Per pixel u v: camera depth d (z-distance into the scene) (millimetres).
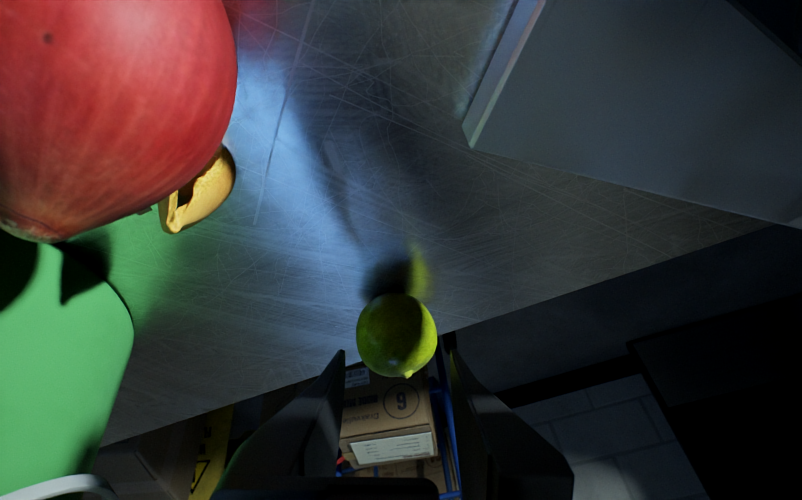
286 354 275
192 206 159
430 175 191
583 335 1948
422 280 238
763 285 1803
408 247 220
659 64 147
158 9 92
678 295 1802
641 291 1762
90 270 207
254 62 152
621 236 227
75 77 84
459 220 210
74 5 82
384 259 224
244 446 132
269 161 180
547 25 135
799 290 1849
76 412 181
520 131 160
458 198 201
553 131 161
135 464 1253
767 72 152
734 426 1650
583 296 1753
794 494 1468
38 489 136
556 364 2101
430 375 2074
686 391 1785
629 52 143
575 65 145
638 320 1903
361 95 164
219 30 108
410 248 220
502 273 239
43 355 172
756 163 179
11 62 80
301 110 166
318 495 115
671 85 153
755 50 146
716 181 184
